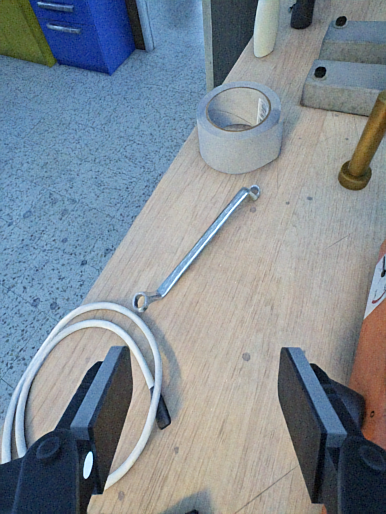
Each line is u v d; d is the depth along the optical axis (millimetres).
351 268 265
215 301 267
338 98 365
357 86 349
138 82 2308
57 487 58
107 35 2281
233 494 195
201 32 2592
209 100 353
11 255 1564
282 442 205
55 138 2072
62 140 2047
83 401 80
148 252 307
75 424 73
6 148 2090
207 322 258
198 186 345
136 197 1652
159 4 3045
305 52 462
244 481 197
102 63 2346
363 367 187
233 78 455
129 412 230
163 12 2930
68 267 1467
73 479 59
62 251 1527
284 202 315
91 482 75
